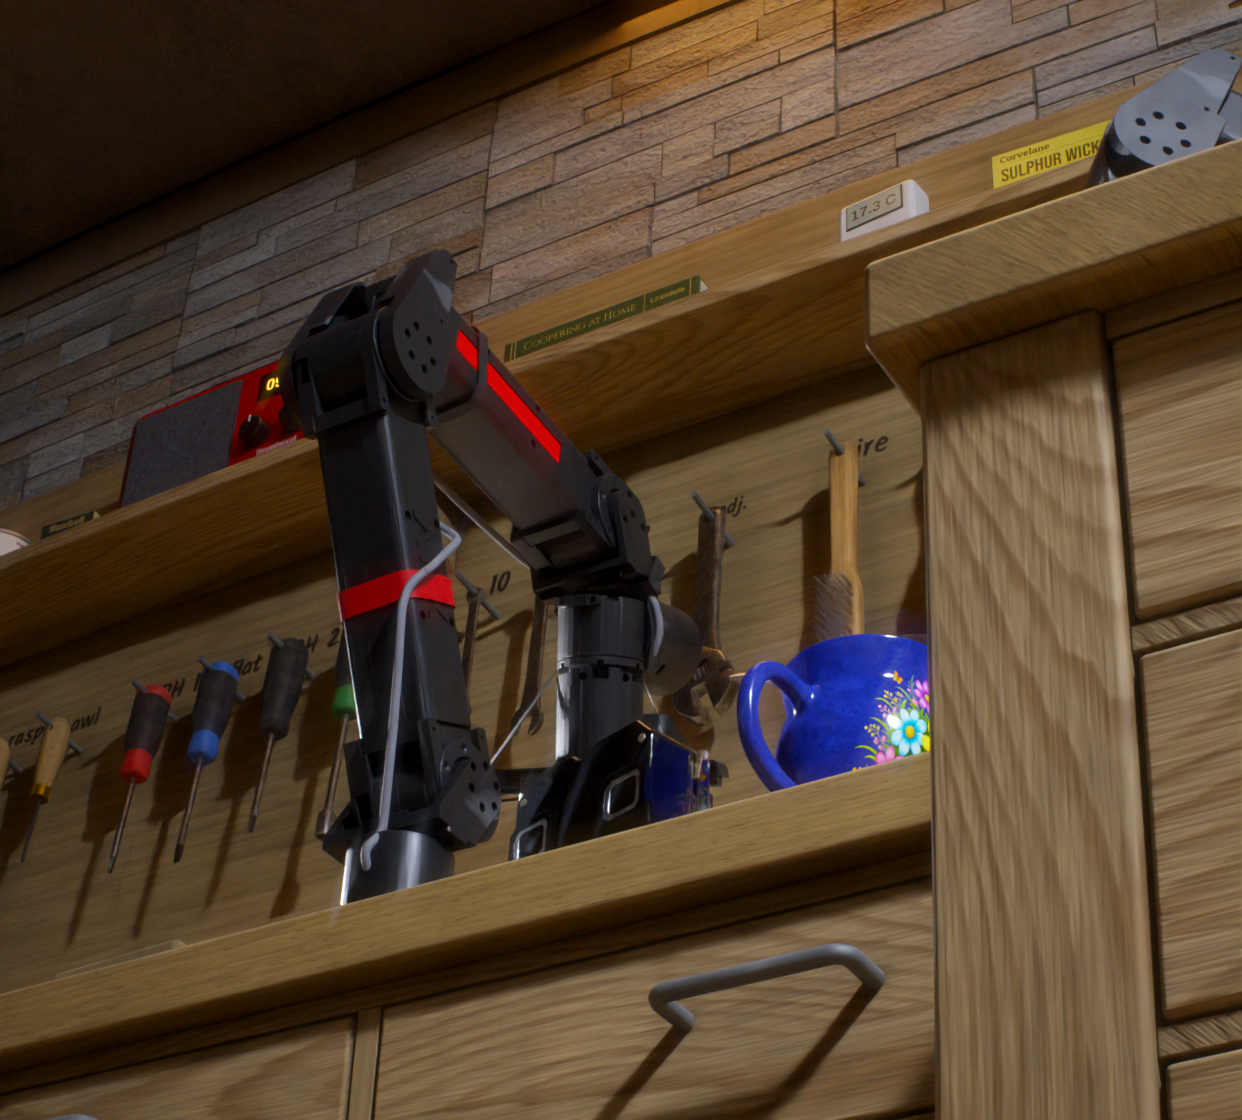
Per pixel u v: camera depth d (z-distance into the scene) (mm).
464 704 1479
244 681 2352
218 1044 1383
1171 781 767
